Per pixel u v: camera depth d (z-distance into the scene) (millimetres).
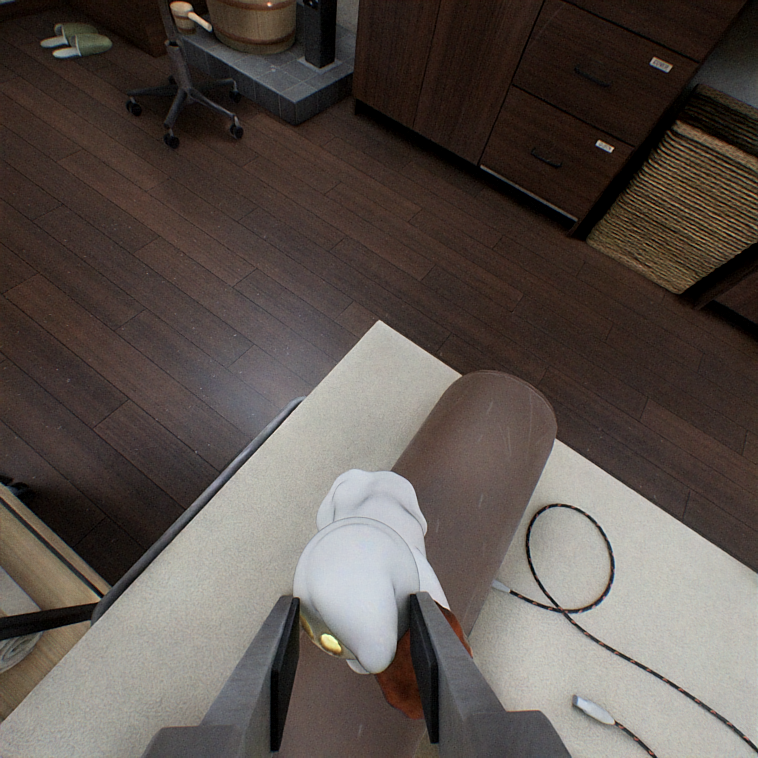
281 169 1575
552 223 1670
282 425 502
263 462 476
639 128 1233
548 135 1395
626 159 1325
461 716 68
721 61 1334
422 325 1316
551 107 1330
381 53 1533
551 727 61
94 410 1029
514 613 438
